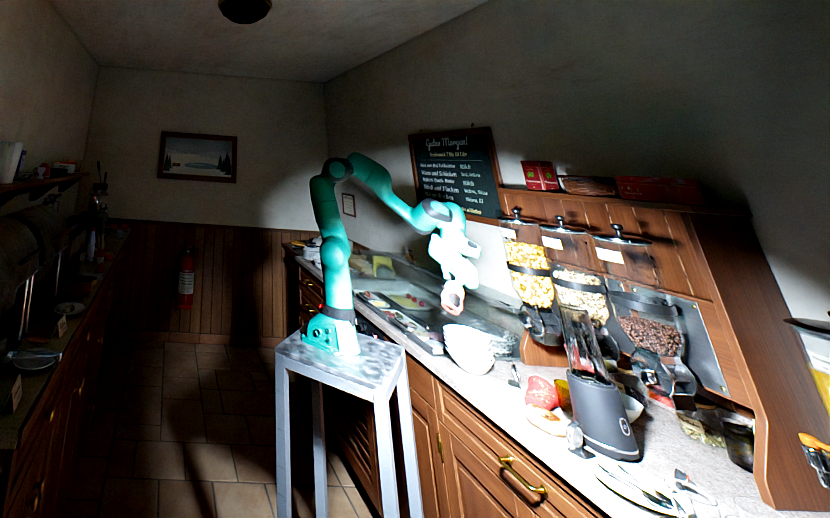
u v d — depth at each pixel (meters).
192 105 4.184
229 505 1.807
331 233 1.623
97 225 2.874
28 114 2.344
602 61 1.516
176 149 3.980
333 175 1.616
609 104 1.479
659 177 1.184
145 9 2.577
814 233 0.987
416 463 1.359
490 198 1.972
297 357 1.371
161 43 3.314
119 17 2.760
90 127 4.027
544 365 1.465
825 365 0.827
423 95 2.598
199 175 3.897
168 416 2.401
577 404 1.060
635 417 1.123
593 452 1.007
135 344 3.292
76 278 1.933
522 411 1.147
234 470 2.015
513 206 1.677
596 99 1.526
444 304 1.299
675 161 1.271
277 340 3.431
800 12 1.040
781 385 0.950
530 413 1.109
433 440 1.414
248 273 3.613
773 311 1.011
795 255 1.014
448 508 1.319
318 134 4.153
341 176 1.606
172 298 3.500
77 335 1.497
